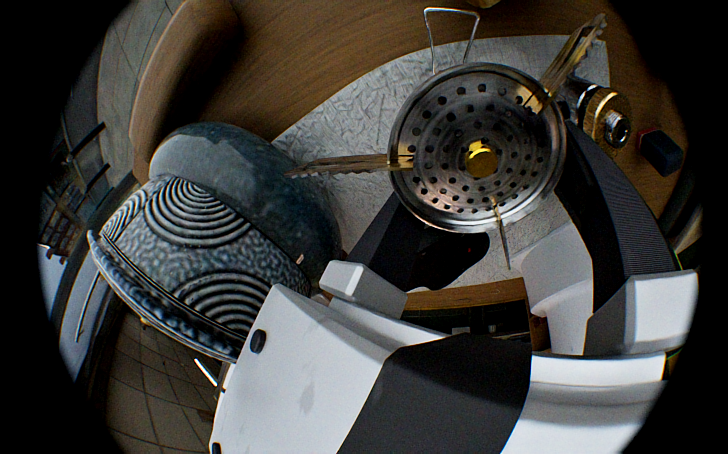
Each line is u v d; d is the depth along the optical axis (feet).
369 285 0.190
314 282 0.534
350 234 0.800
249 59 0.302
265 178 0.334
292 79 0.355
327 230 0.471
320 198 0.459
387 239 0.216
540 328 3.394
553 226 0.550
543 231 0.583
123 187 0.910
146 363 4.323
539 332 3.348
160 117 0.280
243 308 0.276
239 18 0.202
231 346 0.214
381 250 0.209
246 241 0.324
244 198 0.319
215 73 0.316
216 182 0.288
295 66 0.329
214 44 0.199
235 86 0.359
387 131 0.443
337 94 0.381
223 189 0.297
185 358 9.747
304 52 0.301
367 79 0.346
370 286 0.191
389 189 0.588
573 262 0.447
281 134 0.480
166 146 0.255
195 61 0.200
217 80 0.335
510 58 0.229
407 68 0.313
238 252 0.303
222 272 0.266
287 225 0.379
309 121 0.444
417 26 0.236
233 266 0.287
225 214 0.304
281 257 0.395
